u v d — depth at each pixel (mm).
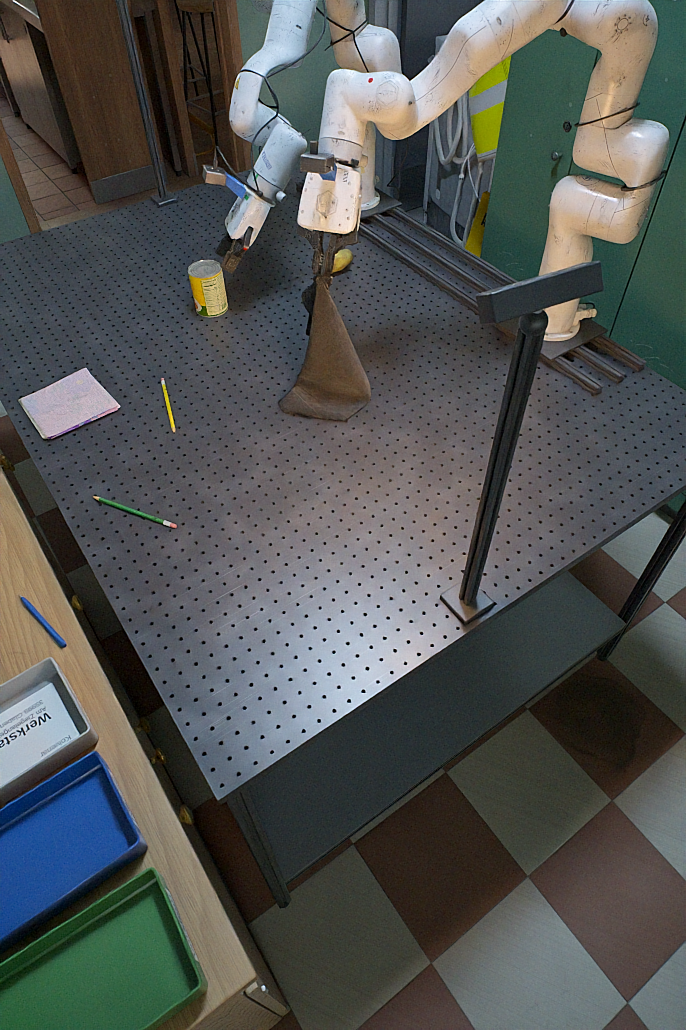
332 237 1134
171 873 841
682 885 1571
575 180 1216
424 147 3524
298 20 1303
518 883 1579
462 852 1624
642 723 1827
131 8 3347
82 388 1361
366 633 997
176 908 812
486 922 1528
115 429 1293
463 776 1741
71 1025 741
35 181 4071
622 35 1000
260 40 2810
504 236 2257
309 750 1560
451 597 1022
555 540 1105
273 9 1309
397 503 1164
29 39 3588
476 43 999
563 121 1874
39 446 1265
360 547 1101
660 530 2260
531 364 673
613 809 1684
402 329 1496
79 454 1250
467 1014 1419
